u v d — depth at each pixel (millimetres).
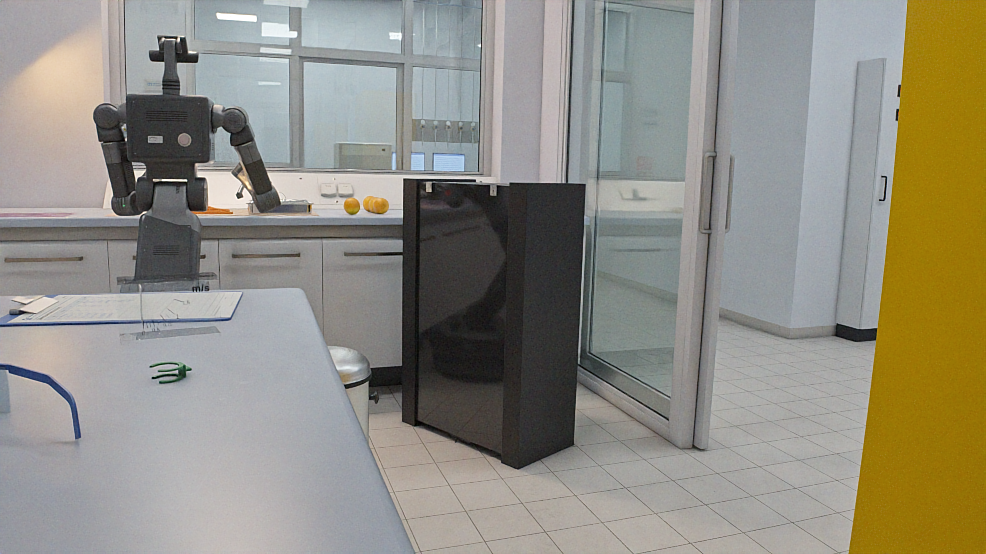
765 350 4471
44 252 2770
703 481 2516
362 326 3263
